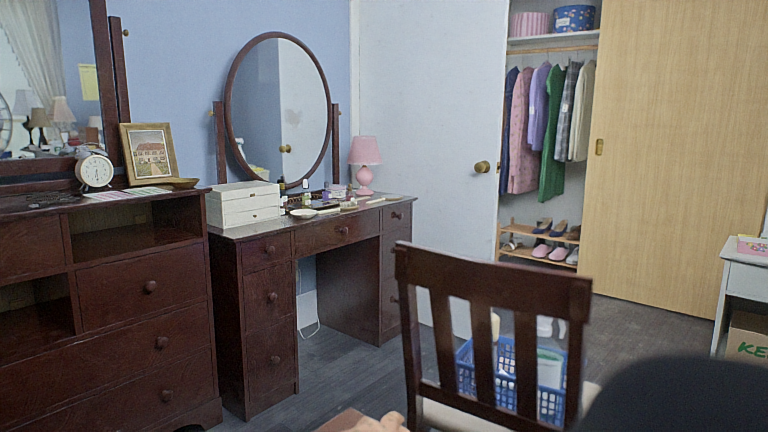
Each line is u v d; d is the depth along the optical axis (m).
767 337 1.915
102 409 1.523
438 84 2.418
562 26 3.526
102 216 1.792
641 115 2.875
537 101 3.554
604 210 3.092
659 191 2.877
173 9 1.917
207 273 1.741
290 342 1.991
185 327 1.704
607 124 3.001
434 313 1.029
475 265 0.925
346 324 2.595
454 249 2.505
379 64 2.651
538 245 4.033
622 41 2.878
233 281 1.772
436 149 2.485
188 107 2.020
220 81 2.114
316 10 2.467
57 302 1.501
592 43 3.676
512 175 3.719
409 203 2.495
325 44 2.544
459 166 2.409
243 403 1.862
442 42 2.367
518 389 0.991
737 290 1.912
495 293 0.914
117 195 1.512
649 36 2.786
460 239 2.471
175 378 1.702
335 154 2.536
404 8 2.485
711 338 2.604
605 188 3.067
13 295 1.614
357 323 2.540
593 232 3.156
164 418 1.692
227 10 2.093
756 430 0.249
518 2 4.005
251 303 1.811
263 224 1.901
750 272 1.876
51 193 1.516
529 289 0.884
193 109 2.038
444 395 1.117
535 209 4.190
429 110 2.478
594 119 3.045
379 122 2.714
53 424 1.420
